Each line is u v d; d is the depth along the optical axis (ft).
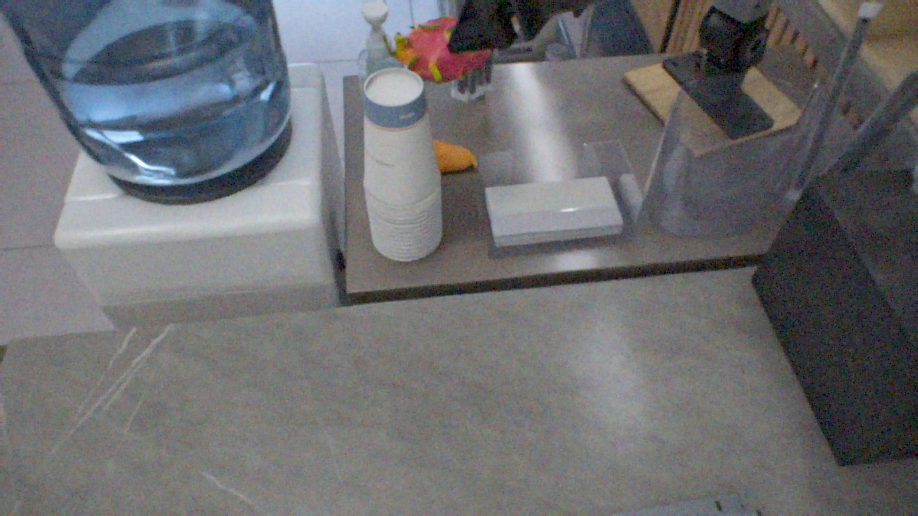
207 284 2.790
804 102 3.342
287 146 2.786
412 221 2.532
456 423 2.258
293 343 2.446
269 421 2.260
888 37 3.525
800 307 2.289
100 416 2.269
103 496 2.105
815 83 3.435
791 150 3.129
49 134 7.520
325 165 2.924
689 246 2.774
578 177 3.016
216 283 2.792
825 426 2.208
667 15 5.970
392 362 2.399
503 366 2.391
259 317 2.515
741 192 2.963
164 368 2.382
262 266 2.739
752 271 2.654
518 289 2.758
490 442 2.217
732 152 3.120
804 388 2.311
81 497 2.102
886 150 3.326
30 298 6.157
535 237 2.729
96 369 2.378
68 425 2.249
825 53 3.725
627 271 2.743
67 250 2.528
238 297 2.887
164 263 2.652
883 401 1.919
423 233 2.629
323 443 2.213
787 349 2.394
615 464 2.173
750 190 2.971
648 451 2.200
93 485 2.126
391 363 2.397
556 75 3.469
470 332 2.477
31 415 2.270
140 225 2.537
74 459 2.177
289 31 8.752
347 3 9.159
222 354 2.417
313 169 2.727
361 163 3.067
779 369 2.387
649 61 3.544
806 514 2.078
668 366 2.393
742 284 2.615
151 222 2.543
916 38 3.521
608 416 2.275
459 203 2.917
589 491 2.119
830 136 3.189
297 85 3.056
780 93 3.334
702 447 2.209
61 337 2.458
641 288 2.602
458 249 2.760
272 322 2.501
